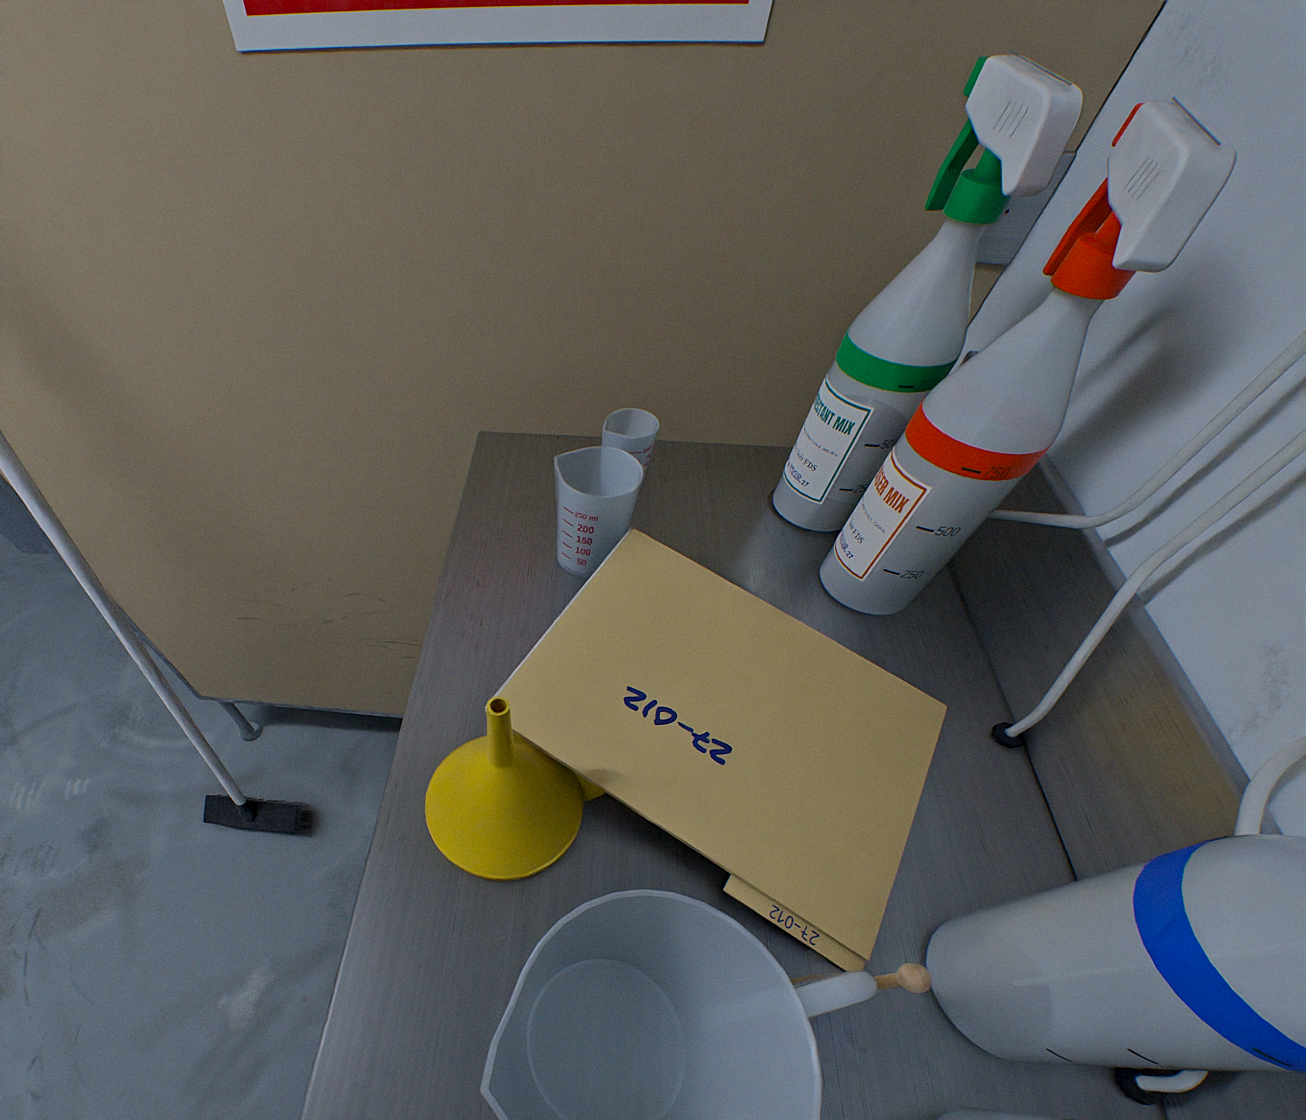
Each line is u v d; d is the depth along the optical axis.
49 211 0.507
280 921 1.234
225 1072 1.087
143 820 1.370
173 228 0.509
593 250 0.486
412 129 0.431
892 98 0.382
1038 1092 0.283
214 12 0.388
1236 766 0.265
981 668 0.422
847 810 0.354
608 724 0.362
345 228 0.494
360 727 1.490
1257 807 0.242
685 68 0.384
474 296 0.529
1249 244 0.279
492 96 0.410
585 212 0.463
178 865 1.308
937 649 0.433
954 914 0.330
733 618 0.413
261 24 0.390
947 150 0.400
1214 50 0.298
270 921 1.235
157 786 1.417
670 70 0.386
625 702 0.370
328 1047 0.305
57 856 1.328
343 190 0.470
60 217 0.510
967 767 0.379
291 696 1.264
